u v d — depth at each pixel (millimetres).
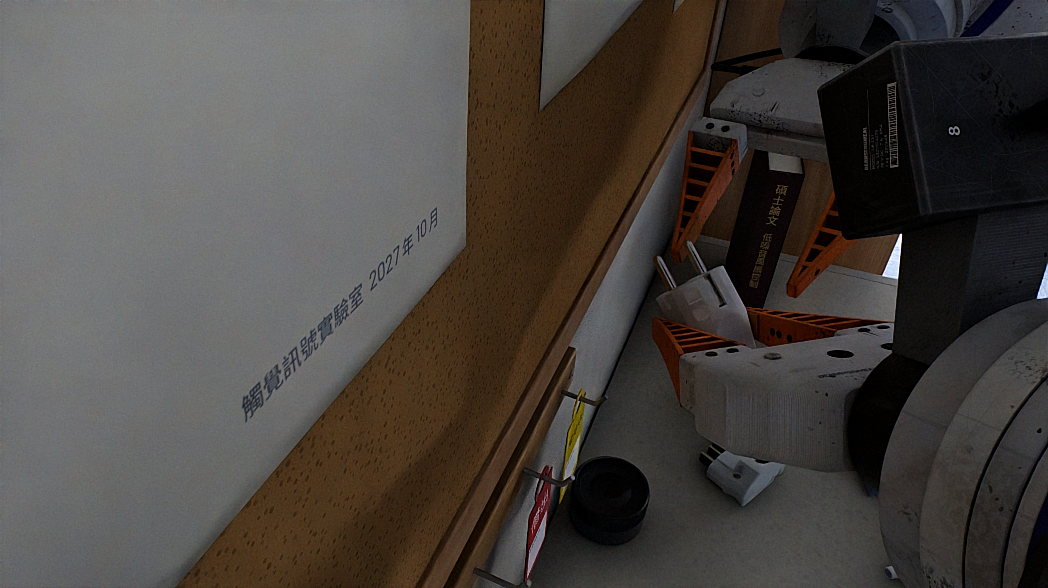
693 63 684
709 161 405
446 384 261
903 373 214
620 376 798
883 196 190
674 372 298
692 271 965
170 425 125
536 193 306
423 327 227
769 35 933
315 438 180
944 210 179
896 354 222
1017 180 185
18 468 99
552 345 406
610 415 751
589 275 462
